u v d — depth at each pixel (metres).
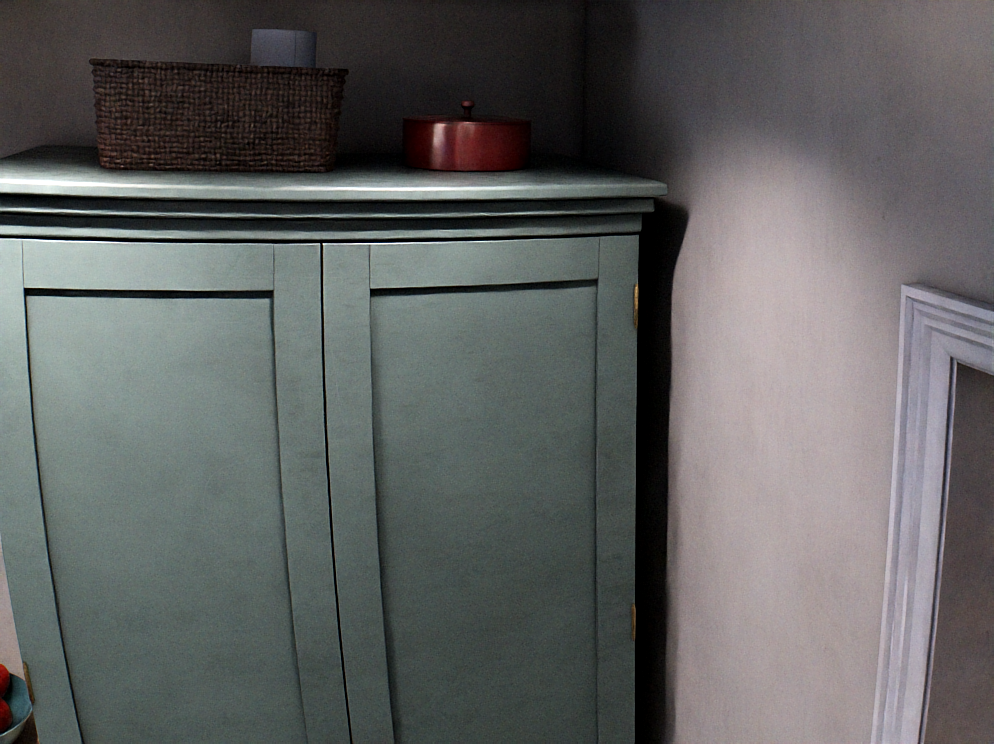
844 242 1.136
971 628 0.930
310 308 1.271
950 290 0.951
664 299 1.624
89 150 1.530
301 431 1.248
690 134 1.560
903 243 1.030
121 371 1.149
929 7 1.015
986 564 0.942
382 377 1.315
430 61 1.942
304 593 1.221
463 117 1.620
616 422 1.464
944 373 0.937
